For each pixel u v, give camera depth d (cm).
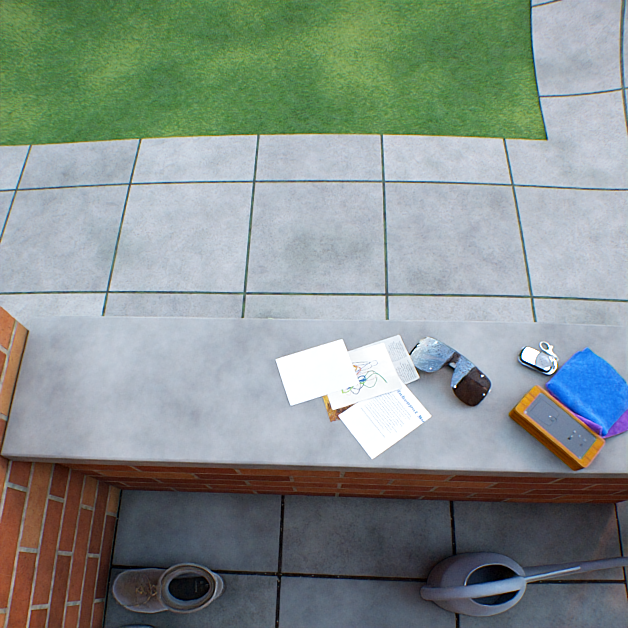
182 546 131.8
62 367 88.2
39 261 164.7
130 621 126.1
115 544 132.7
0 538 83.8
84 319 91.2
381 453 80.4
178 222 167.0
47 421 84.9
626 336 85.4
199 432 83.0
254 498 135.2
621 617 120.8
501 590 97.1
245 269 159.6
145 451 82.3
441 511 131.9
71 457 82.7
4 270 164.3
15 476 88.6
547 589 124.0
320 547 130.2
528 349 84.1
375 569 127.8
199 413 84.1
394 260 158.3
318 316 152.9
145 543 132.5
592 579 124.3
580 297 151.2
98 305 157.7
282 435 82.2
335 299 154.6
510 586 97.5
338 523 132.0
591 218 160.9
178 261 161.8
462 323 87.5
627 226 159.4
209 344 88.4
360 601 125.4
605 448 79.0
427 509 132.2
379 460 80.1
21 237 168.6
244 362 86.9
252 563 129.6
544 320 149.0
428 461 79.7
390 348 86.5
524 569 117.5
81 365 88.1
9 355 86.0
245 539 131.7
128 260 162.8
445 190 166.7
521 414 78.3
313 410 83.4
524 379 83.6
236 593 127.3
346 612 124.7
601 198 163.5
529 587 124.5
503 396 82.7
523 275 154.5
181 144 179.0
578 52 186.0
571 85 181.2
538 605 122.9
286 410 83.6
